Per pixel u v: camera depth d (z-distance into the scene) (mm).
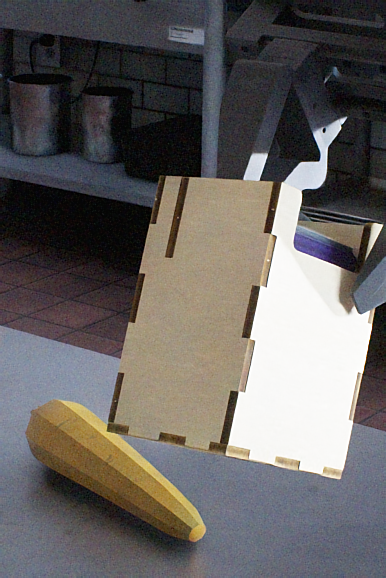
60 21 3797
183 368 506
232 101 576
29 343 968
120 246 4289
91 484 763
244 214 503
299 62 583
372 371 3459
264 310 496
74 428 776
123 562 710
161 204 526
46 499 768
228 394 493
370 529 744
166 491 733
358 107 602
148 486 737
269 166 595
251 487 785
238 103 575
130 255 4215
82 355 951
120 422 517
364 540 733
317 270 514
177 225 520
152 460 813
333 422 527
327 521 751
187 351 506
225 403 493
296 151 609
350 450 828
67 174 3984
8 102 4620
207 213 513
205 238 511
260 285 494
